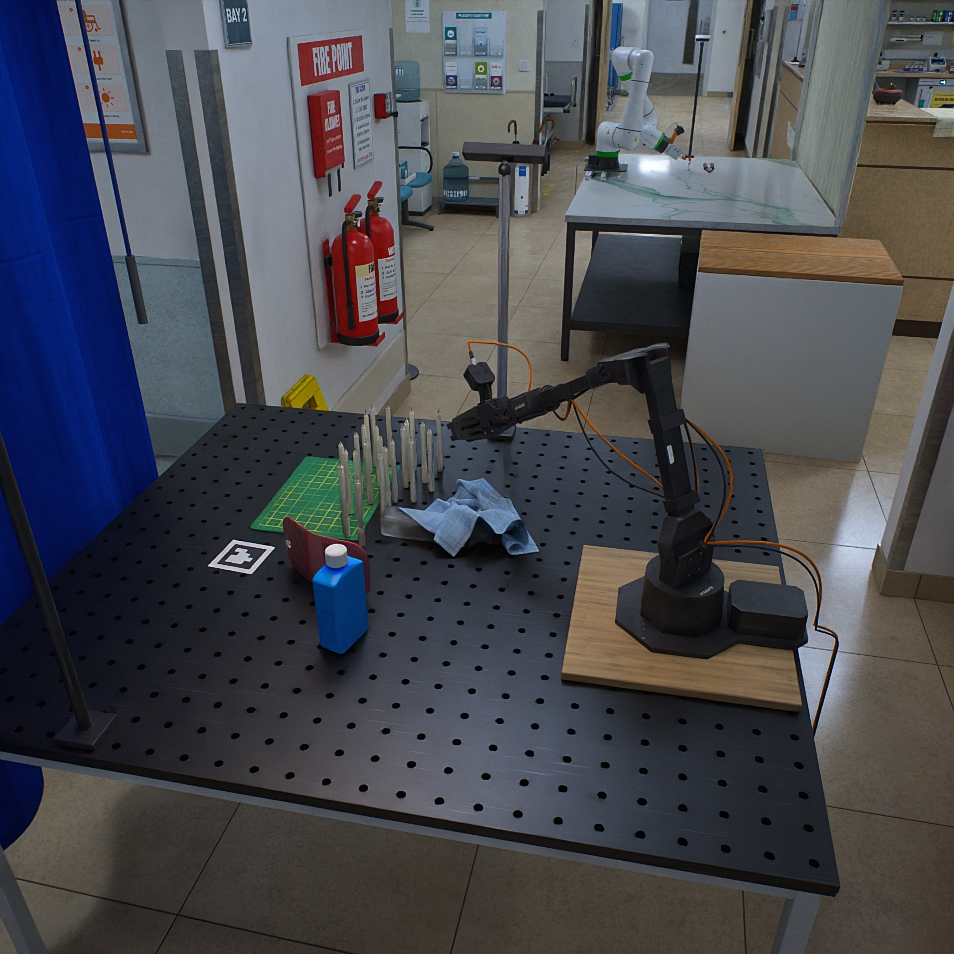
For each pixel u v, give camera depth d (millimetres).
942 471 2569
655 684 1255
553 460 1889
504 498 1732
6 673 1301
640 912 1844
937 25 10249
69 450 1781
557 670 1305
